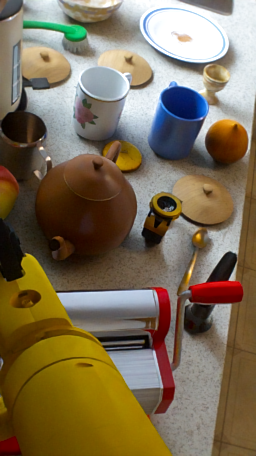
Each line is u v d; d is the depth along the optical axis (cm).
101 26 139.4
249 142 127.7
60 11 139.8
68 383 40.9
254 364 209.2
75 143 118.4
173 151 118.8
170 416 92.4
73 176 97.3
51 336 46.6
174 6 145.8
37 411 40.2
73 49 133.2
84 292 78.7
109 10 134.5
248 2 157.0
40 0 140.9
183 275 106.7
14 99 113.1
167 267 107.0
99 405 38.8
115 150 105.6
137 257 106.9
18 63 109.1
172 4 149.6
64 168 99.4
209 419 93.3
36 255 103.3
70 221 97.5
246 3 156.5
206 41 142.9
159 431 90.8
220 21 149.5
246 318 218.6
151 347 81.3
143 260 106.8
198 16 145.8
